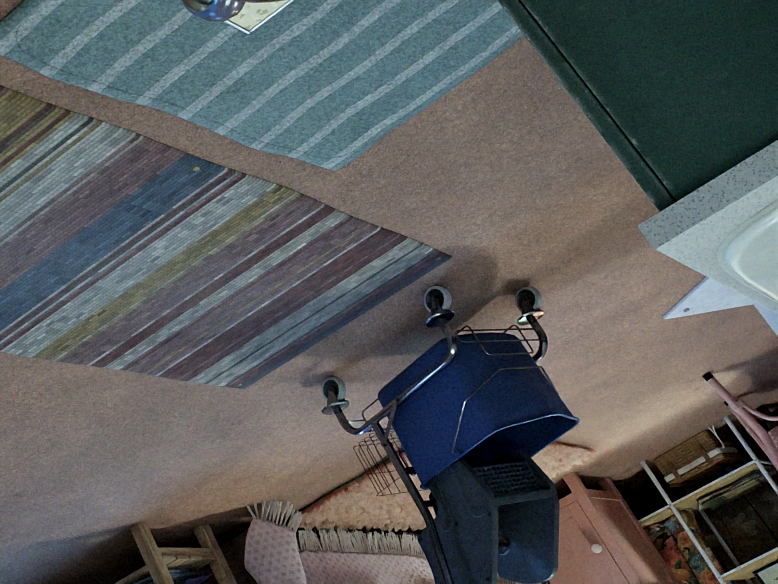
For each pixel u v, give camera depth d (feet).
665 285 12.218
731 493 17.900
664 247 3.875
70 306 8.310
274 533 13.165
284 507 13.746
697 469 18.505
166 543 13.315
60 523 11.669
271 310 9.473
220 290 8.902
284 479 12.944
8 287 7.825
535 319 10.844
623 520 17.496
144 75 6.528
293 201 8.228
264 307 9.387
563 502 17.067
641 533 17.672
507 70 7.853
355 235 8.950
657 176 3.961
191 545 13.689
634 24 4.092
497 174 8.984
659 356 14.109
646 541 17.613
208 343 9.552
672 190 3.909
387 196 8.665
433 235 9.436
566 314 11.888
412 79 7.495
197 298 8.875
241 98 7.024
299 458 12.564
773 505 18.512
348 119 7.615
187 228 8.024
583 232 10.411
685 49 3.986
